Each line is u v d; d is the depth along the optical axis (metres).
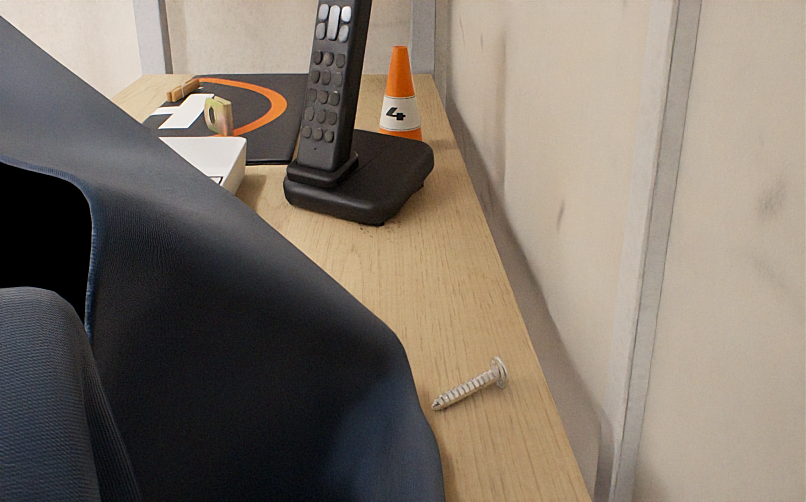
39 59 0.205
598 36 0.354
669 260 0.272
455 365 0.359
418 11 0.987
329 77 0.533
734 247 0.223
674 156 0.261
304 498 0.237
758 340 0.210
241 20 1.050
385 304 0.414
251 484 0.225
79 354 0.105
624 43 0.318
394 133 0.656
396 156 0.559
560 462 0.296
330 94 0.534
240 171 0.573
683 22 0.244
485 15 0.707
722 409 0.232
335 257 0.470
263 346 0.193
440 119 0.790
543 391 0.340
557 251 0.439
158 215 0.135
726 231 0.228
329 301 0.210
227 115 0.700
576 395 0.401
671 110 0.255
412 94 0.657
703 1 0.242
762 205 0.206
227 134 0.706
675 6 0.242
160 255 0.136
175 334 0.160
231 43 1.060
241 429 0.213
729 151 0.225
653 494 0.291
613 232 0.336
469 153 0.838
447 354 0.368
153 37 0.974
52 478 0.084
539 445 0.305
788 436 0.195
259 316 0.179
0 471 0.081
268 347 0.195
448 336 0.384
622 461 0.308
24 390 0.088
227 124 0.703
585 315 0.382
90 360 0.111
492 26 0.666
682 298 0.261
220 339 0.175
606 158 0.344
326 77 0.535
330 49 0.535
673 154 0.261
